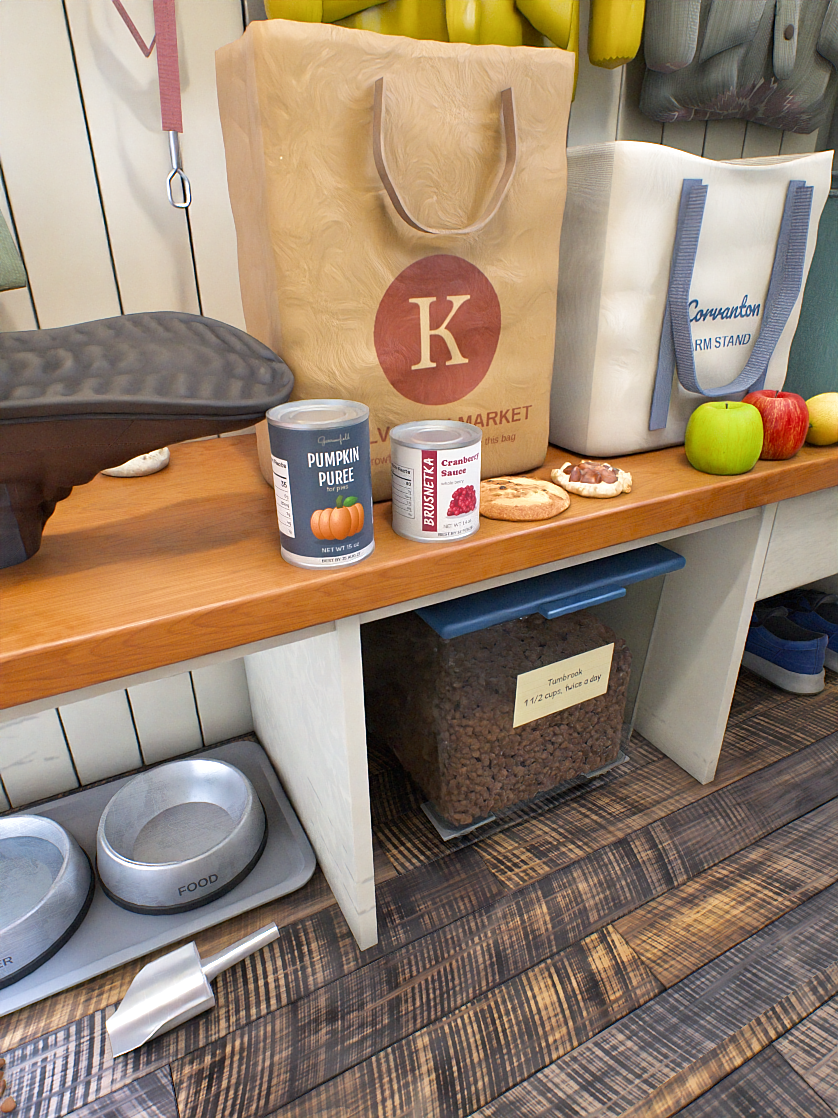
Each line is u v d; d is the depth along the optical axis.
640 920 0.772
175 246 0.764
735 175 0.682
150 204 0.738
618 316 0.692
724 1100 0.614
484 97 0.550
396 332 0.594
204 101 0.725
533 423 0.701
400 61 0.513
